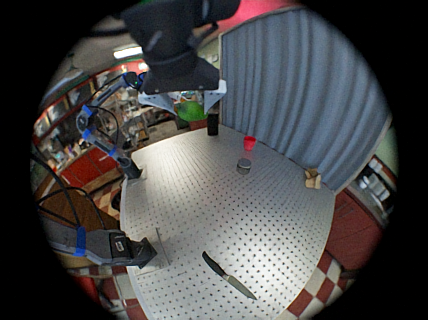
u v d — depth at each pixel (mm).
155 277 128
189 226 280
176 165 530
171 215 307
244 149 636
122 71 1105
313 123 332
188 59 60
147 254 164
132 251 125
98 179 1076
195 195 379
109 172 1211
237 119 829
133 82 216
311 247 155
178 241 241
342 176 239
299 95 325
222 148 649
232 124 942
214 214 316
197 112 239
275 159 546
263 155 580
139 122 2351
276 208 310
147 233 233
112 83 1126
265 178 434
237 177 448
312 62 155
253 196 364
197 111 238
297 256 152
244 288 114
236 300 87
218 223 289
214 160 551
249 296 91
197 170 492
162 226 271
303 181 393
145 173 461
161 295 84
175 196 373
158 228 263
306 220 241
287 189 371
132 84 218
